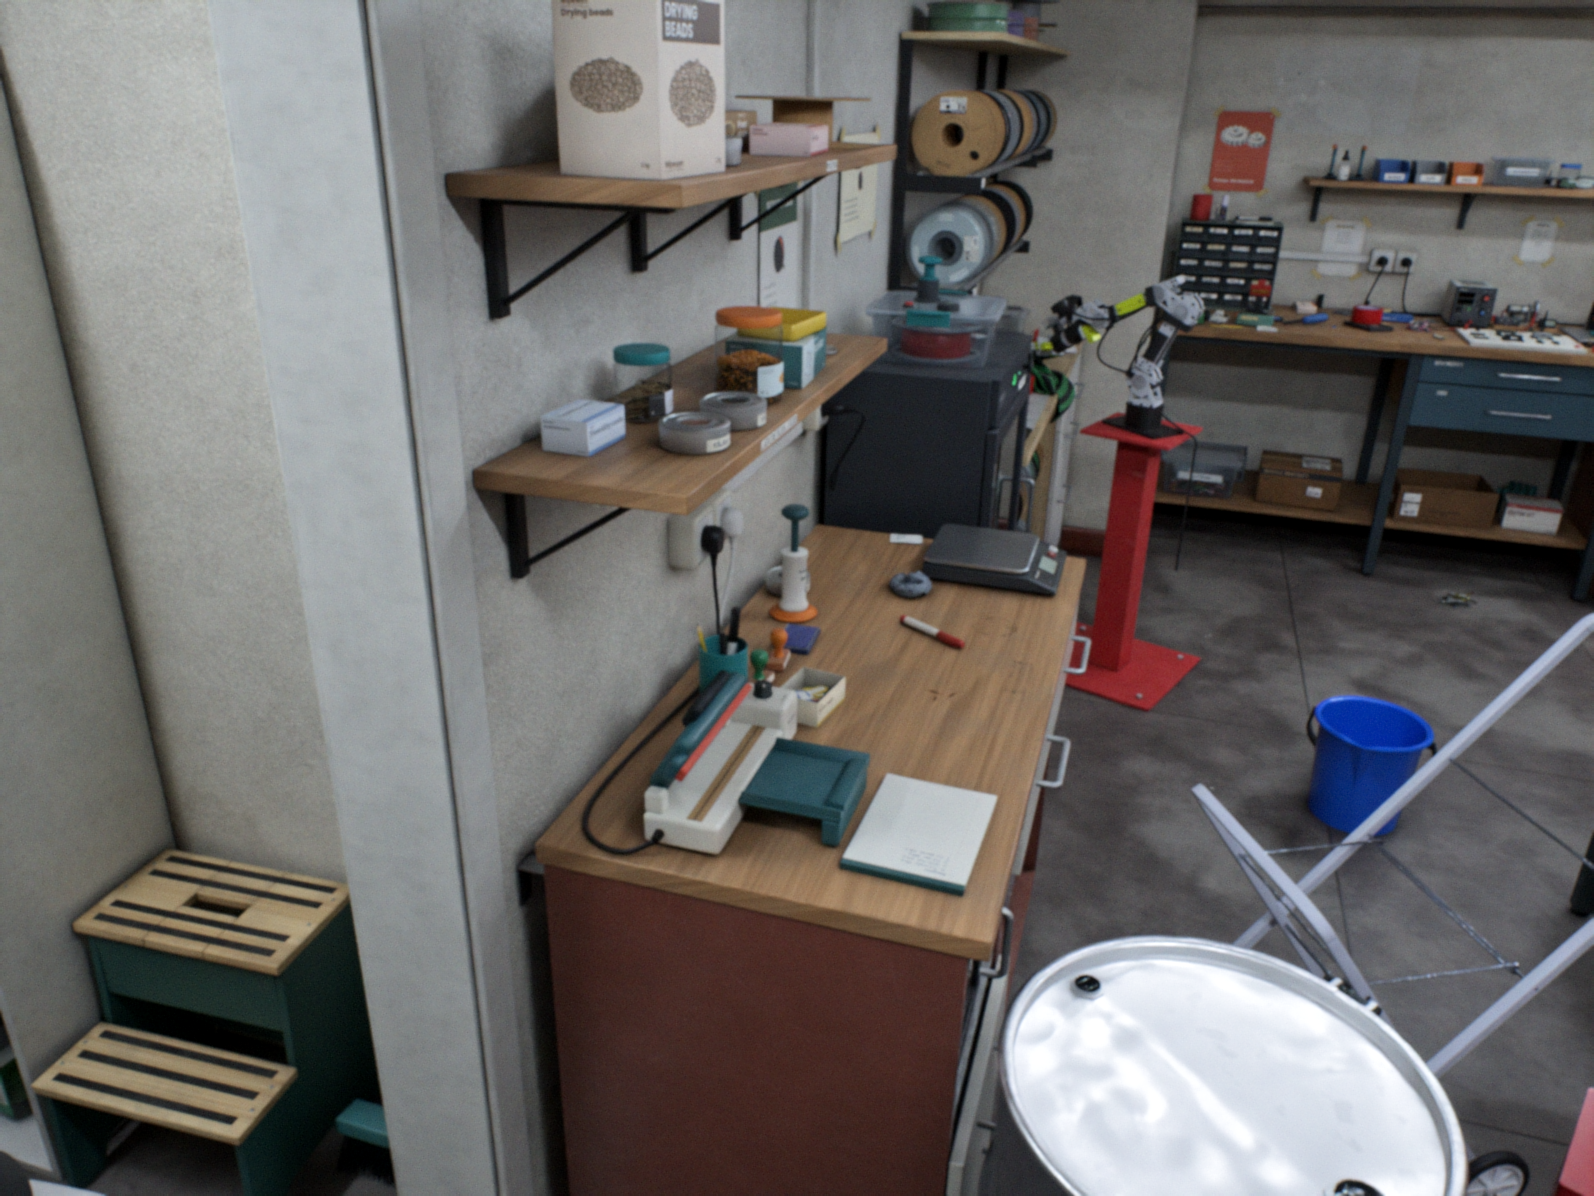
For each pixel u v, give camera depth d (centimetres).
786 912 136.2
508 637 139.4
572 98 111.3
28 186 167.0
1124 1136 121.9
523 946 154.3
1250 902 271.0
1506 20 428.3
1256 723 347.6
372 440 116.6
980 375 242.5
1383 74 445.7
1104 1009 138.5
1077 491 461.4
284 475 122.4
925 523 253.2
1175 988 142.0
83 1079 186.1
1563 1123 214.6
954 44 305.4
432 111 111.9
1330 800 297.6
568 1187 180.1
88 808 191.6
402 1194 162.6
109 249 166.9
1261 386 500.2
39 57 158.5
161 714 199.9
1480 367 416.7
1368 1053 133.1
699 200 112.5
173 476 179.2
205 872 201.8
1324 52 448.7
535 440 137.0
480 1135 152.6
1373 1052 133.2
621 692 173.5
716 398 144.6
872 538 242.2
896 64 276.8
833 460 254.1
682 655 195.5
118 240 165.9
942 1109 140.6
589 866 142.8
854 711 175.7
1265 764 326.6
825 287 245.9
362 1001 206.7
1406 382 425.5
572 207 118.3
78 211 166.1
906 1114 142.6
